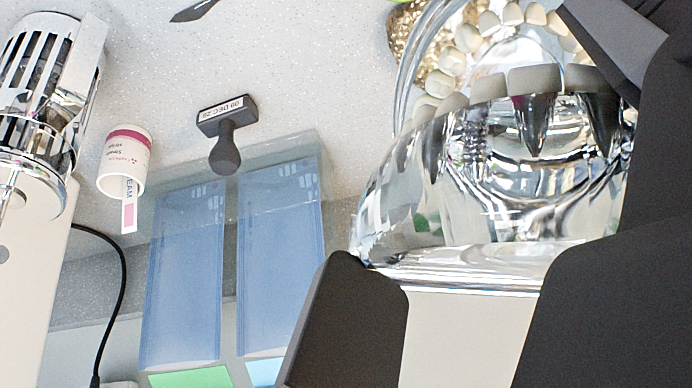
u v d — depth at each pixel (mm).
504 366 470
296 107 462
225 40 388
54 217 318
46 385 599
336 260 107
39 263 425
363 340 96
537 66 75
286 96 448
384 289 110
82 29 310
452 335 500
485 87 79
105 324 624
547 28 117
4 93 293
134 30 369
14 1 334
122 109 440
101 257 659
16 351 378
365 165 548
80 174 513
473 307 510
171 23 368
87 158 492
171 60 399
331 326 94
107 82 410
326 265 104
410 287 136
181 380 451
